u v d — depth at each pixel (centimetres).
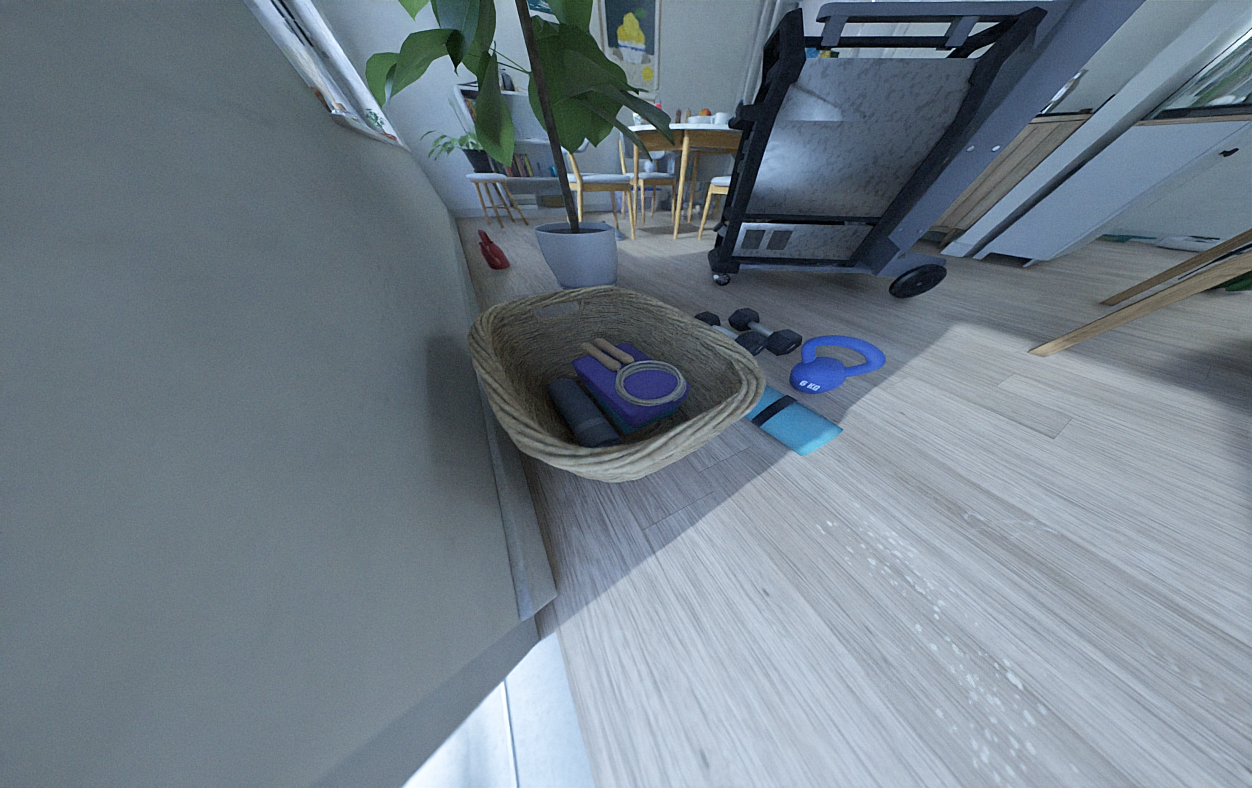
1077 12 59.6
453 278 91.1
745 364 32.2
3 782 6.0
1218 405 63.6
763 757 24.5
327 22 153.9
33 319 9.5
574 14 65.3
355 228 39.0
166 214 15.7
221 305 15.8
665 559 36.8
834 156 79.9
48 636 7.1
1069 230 138.8
